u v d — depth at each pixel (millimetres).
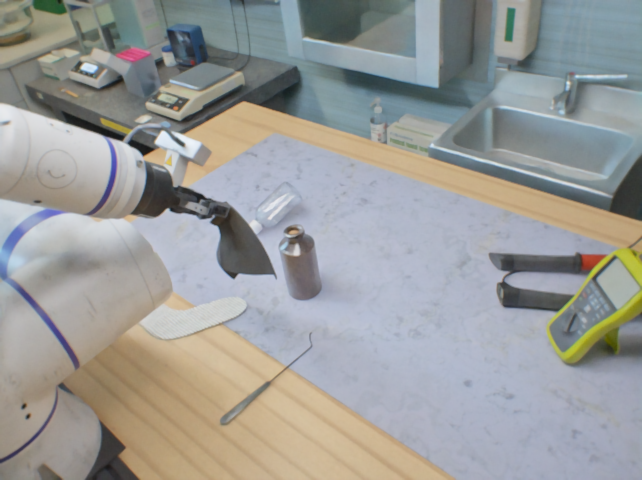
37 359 696
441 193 1316
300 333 1024
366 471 806
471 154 1411
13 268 789
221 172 1511
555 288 1038
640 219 1620
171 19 2577
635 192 1447
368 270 1136
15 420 698
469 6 1567
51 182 594
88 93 2179
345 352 977
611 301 844
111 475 812
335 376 940
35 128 579
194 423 903
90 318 737
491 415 849
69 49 2501
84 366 1027
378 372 936
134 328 1089
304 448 846
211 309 1095
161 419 916
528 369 906
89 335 741
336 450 837
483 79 1698
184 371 990
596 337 856
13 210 858
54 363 714
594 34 1427
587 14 1412
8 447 704
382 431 853
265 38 2235
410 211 1275
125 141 730
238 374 971
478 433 829
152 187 702
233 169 1517
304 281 1058
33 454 735
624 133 1412
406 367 937
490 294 1045
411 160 1452
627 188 1326
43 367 704
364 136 2173
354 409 885
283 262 1045
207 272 1191
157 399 949
